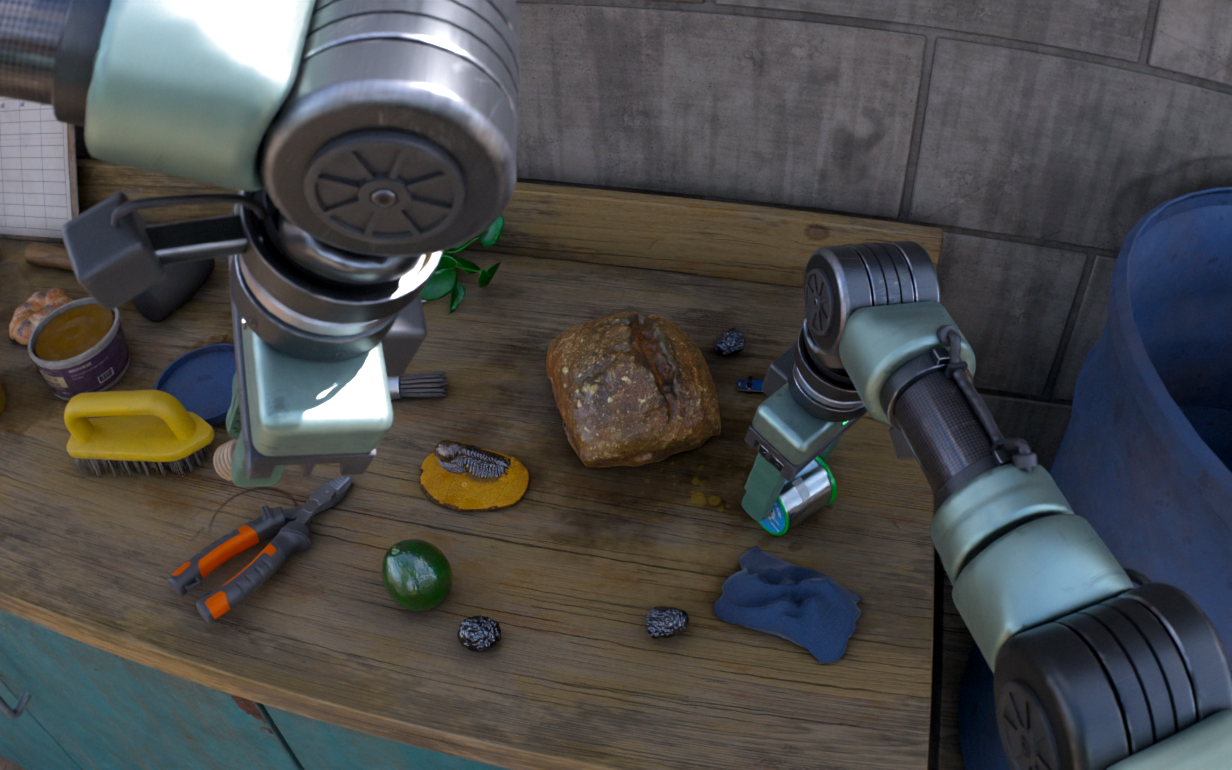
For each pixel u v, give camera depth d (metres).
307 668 0.722
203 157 0.229
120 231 0.259
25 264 1.176
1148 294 0.867
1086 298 1.045
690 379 0.859
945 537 0.468
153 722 0.899
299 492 0.862
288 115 0.224
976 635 0.434
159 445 0.860
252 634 0.745
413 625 0.753
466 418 0.929
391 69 0.221
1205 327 0.939
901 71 0.929
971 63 0.902
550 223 1.089
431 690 0.708
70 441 0.866
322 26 0.235
